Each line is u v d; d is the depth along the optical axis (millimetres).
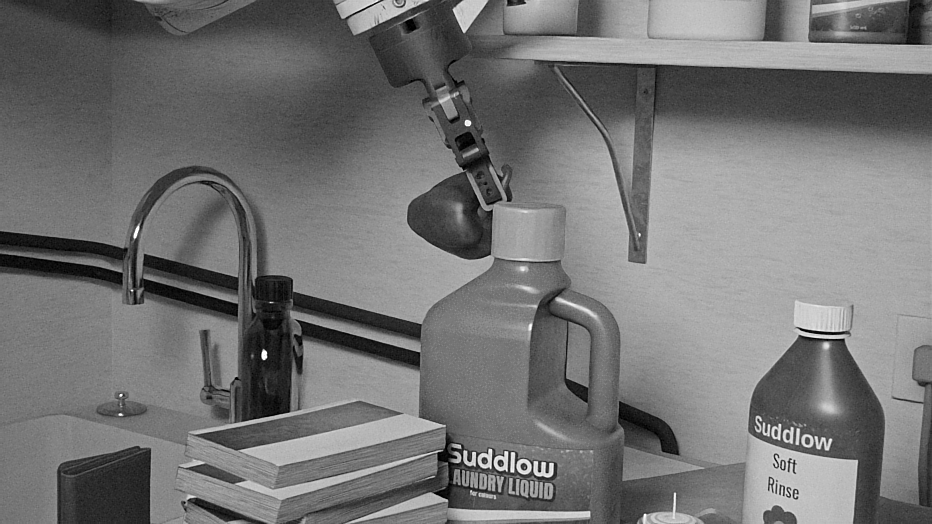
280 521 933
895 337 1376
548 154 1582
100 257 2002
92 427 1864
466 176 1162
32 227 1898
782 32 1411
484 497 1078
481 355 1065
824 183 1401
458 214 1138
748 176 1447
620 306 1549
